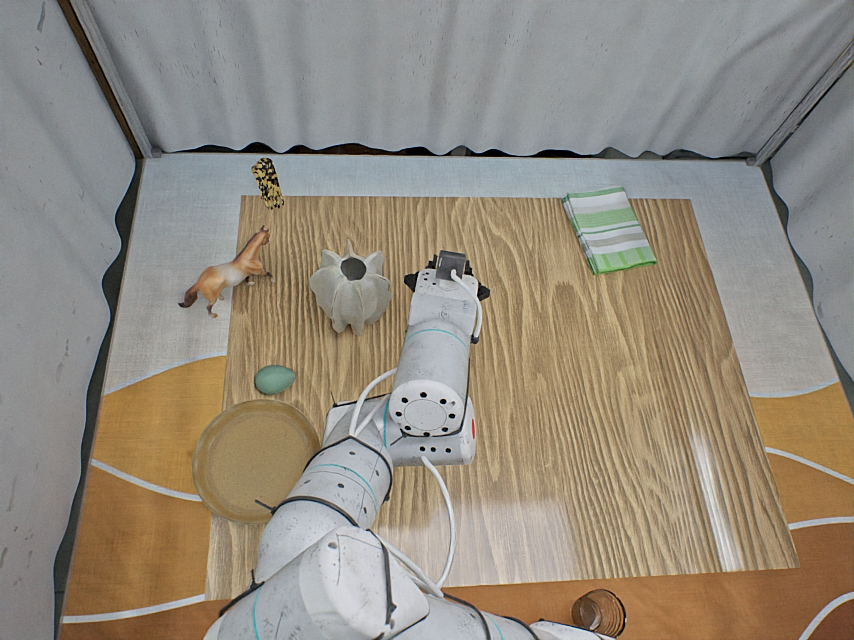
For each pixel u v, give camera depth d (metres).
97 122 1.280
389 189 1.518
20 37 1.007
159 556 1.113
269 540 0.629
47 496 1.048
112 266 2.192
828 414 1.349
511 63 1.351
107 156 1.338
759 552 1.204
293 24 1.239
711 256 1.511
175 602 1.083
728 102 1.499
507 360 1.340
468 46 1.305
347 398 1.272
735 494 1.251
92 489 1.154
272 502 1.163
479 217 1.501
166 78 1.327
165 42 1.255
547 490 1.223
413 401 0.783
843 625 1.159
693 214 1.562
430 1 1.207
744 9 1.263
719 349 1.396
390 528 1.166
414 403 0.785
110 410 1.221
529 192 1.550
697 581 1.172
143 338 1.294
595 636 0.732
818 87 1.423
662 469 1.261
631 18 1.270
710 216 1.565
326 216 1.465
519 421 1.281
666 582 1.167
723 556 1.195
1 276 0.929
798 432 1.325
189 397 1.246
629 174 1.604
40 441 1.026
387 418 0.873
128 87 1.344
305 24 1.232
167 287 1.350
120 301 1.326
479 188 1.543
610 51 1.346
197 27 1.228
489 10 1.244
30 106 1.022
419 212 1.493
